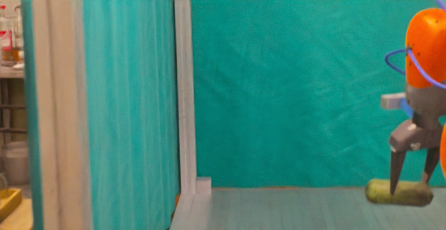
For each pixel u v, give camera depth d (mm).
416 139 1464
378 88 1989
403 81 1988
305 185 2031
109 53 1134
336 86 2003
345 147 2018
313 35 1990
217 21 2009
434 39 1353
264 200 1936
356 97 1998
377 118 1997
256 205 1897
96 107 1003
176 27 1971
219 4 2003
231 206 1896
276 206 1884
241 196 1981
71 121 717
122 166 1247
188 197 1982
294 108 2021
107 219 1120
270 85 2023
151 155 1570
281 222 1766
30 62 745
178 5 1964
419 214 1791
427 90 1404
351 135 2012
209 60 2024
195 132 2050
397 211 1817
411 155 2008
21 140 4964
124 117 1256
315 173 2021
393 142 1475
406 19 1973
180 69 1981
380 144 2004
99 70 1078
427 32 1365
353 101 2001
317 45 1992
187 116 2001
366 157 2013
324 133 2013
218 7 2004
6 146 4675
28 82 736
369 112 1998
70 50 711
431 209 1824
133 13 1357
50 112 718
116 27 1220
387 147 2003
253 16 2001
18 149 4734
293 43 2002
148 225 1423
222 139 2043
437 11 1385
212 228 1741
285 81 2019
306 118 2013
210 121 2042
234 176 2047
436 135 1480
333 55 1996
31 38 749
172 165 1862
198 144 2053
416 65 1366
